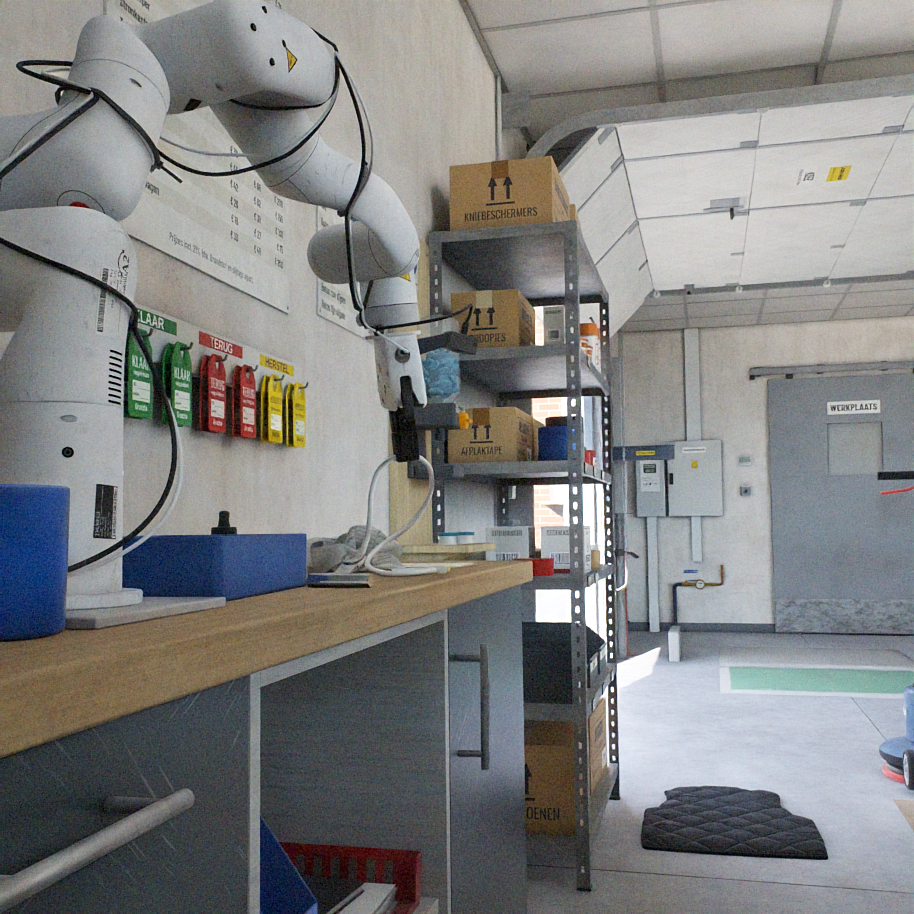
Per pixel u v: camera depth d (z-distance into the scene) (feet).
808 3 11.333
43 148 2.716
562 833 9.145
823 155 14.559
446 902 4.313
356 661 4.464
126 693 1.882
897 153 14.539
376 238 3.990
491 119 12.732
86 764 1.868
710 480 29.287
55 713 1.679
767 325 29.589
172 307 4.970
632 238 18.132
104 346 2.596
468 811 4.713
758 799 11.428
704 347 29.980
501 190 9.513
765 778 12.672
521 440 9.718
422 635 4.399
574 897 8.722
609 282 19.211
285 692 4.534
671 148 14.181
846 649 24.849
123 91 2.835
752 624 29.248
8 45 3.857
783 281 22.135
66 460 2.516
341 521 7.167
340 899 3.955
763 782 12.479
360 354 7.657
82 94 2.800
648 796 11.887
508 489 12.565
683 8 11.389
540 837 9.096
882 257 20.241
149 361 2.757
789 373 29.237
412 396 4.496
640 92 13.557
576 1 11.192
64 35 4.197
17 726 1.588
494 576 5.100
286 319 6.318
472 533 8.882
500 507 12.358
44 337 2.513
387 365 4.393
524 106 13.200
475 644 4.942
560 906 8.522
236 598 3.124
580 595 9.008
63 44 4.188
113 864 1.945
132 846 2.009
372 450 7.871
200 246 5.231
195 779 2.255
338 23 7.389
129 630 2.240
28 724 1.614
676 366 30.143
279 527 6.132
